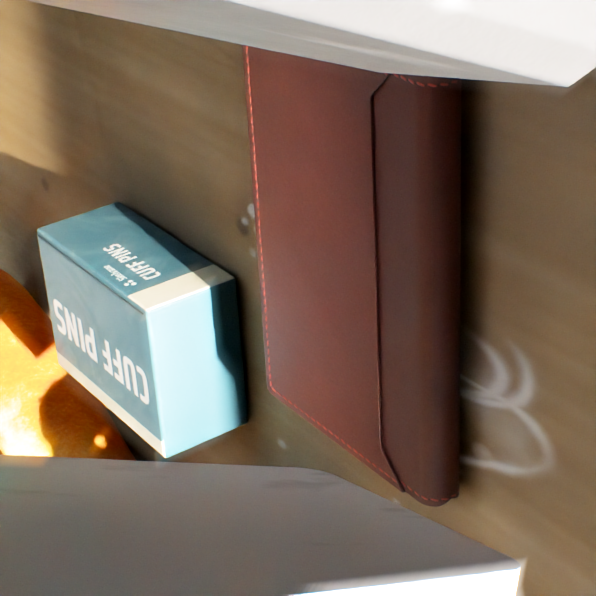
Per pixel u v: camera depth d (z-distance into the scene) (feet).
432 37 0.220
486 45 0.227
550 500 1.051
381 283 1.069
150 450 1.676
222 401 1.387
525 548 1.098
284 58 1.074
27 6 1.553
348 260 1.092
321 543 0.247
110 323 1.374
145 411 1.373
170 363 1.331
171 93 1.340
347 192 1.062
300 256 1.150
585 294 0.944
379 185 1.029
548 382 1.008
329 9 0.205
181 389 1.351
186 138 1.344
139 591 0.205
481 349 1.062
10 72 1.656
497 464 1.093
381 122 1.001
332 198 1.082
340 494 0.286
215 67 1.255
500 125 0.960
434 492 1.113
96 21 1.423
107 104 1.465
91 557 0.217
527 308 1.000
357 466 1.276
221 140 1.289
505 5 0.222
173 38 1.302
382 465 1.150
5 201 1.811
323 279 1.132
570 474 1.021
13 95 1.672
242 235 1.315
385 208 1.032
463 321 1.069
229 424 1.404
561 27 0.232
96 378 1.454
